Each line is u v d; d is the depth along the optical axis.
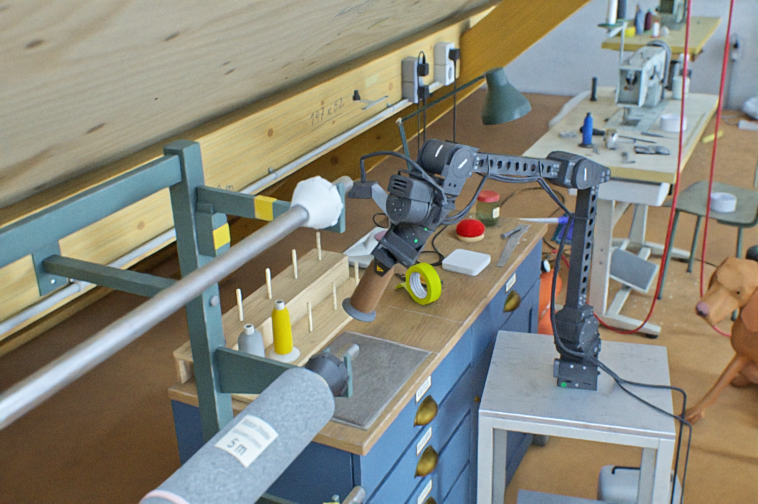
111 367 3.468
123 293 4.066
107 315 3.871
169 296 0.901
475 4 3.234
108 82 1.183
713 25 5.563
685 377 3.279
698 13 6.444
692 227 4.571
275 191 3.705
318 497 1.702
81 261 1.490
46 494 2.782
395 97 2.665
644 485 2.286
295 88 2.229
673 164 3.097
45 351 3.601
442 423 1.996
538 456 2.874
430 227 1.463
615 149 3.266
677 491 2.381
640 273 3.917
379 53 2.598
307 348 1.884
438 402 1.948
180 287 0.918
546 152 3.267
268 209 1.236
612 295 3.899
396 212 1.415
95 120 1.331
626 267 3.931
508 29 2.966
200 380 1.425
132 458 2.933
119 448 2.985
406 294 2.129
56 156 1.392
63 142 1.337
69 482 2.831
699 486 2.721
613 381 2.007
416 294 2.089
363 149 3.420
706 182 3.884
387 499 1.763
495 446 2.352
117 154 1.678
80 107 1.213
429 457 1.907
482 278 2.198
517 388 1.991
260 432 1.086
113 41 1.036
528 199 5.015
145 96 1.385
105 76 1.149
